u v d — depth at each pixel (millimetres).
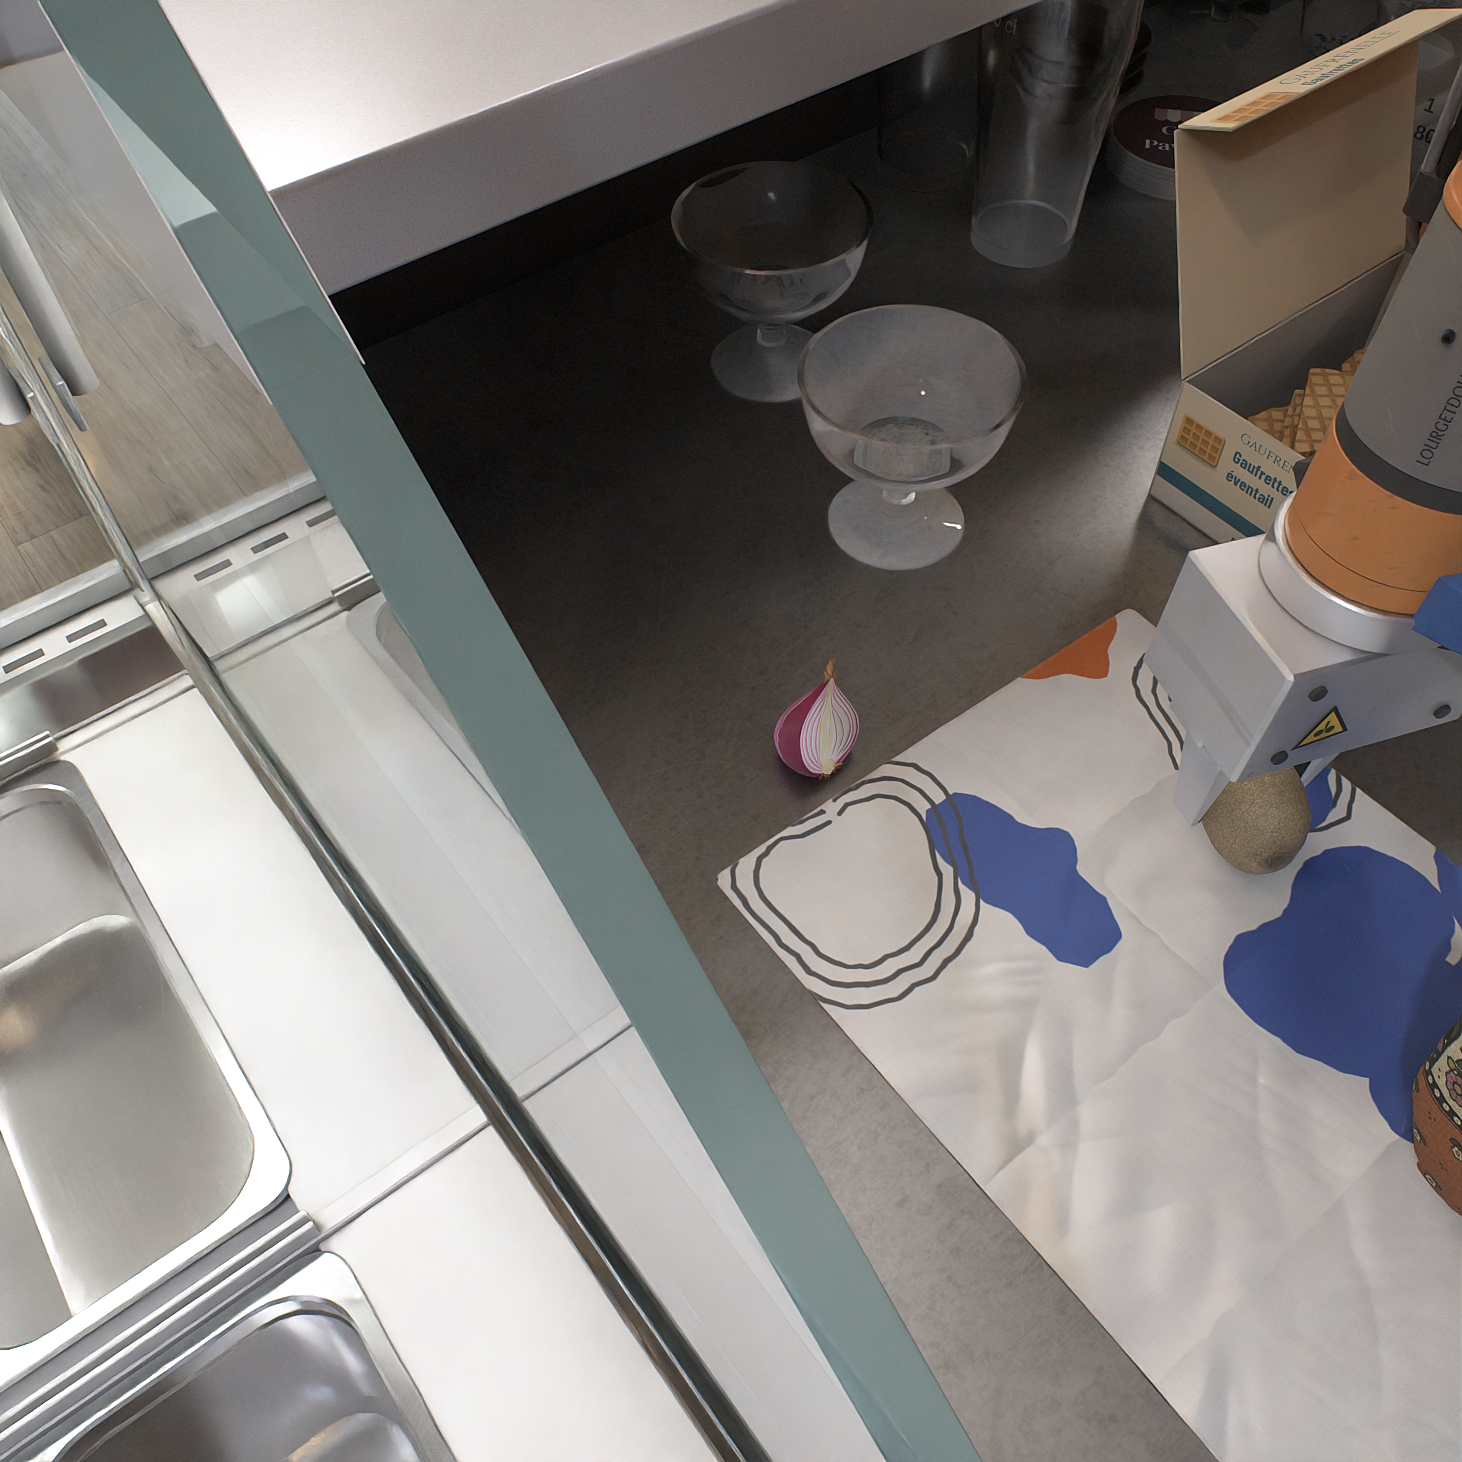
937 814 560
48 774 820
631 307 783
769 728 591
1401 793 563
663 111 520
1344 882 536
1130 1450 415
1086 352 749
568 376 745
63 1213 752
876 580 645
